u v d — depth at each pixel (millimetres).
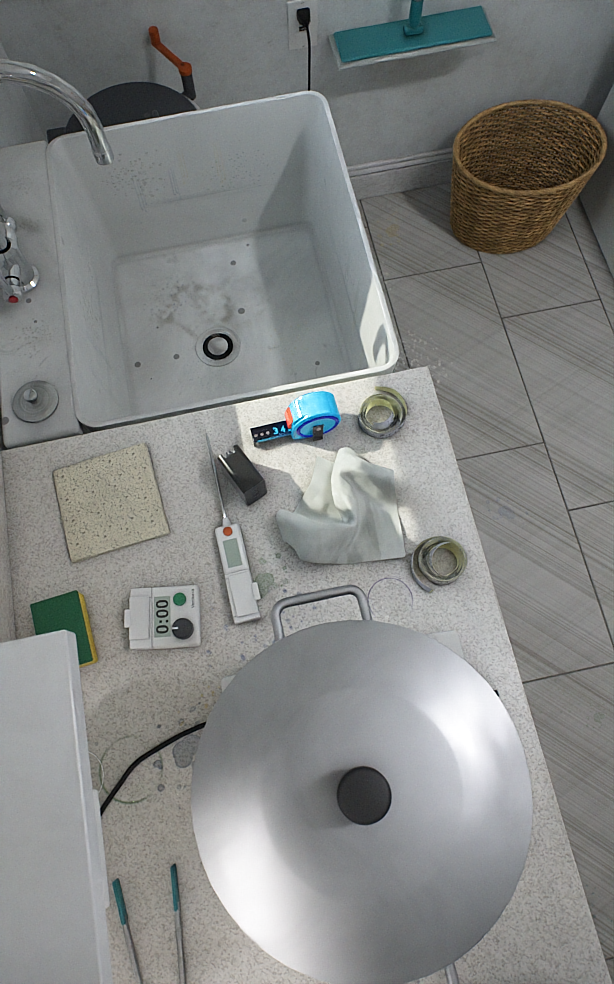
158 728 824
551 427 1911
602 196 2003
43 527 907
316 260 1450
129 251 1448
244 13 1546
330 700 551
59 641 413
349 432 937
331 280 1394
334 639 574
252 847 522
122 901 760
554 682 1699
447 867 512
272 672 566
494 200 1845
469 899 510
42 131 1723
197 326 1408
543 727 1667
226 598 871
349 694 552
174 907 749
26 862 376
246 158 1291
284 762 537
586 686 1694
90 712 832
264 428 930
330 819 521
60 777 389
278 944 507
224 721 556
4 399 1023
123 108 1515
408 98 1856
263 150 1282
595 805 1611
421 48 1597
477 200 1887
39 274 1088
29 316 1066
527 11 1686
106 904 392
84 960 361
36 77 769
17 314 1068
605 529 1816
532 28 1733
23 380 1032
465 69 1806
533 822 782
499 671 834
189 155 1259
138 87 1538
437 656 568
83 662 823
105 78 1624
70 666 410
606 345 1985
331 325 1401
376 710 547
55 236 1112
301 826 521
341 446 931
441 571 874
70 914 367
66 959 361
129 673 845
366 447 930
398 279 2072
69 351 1045
